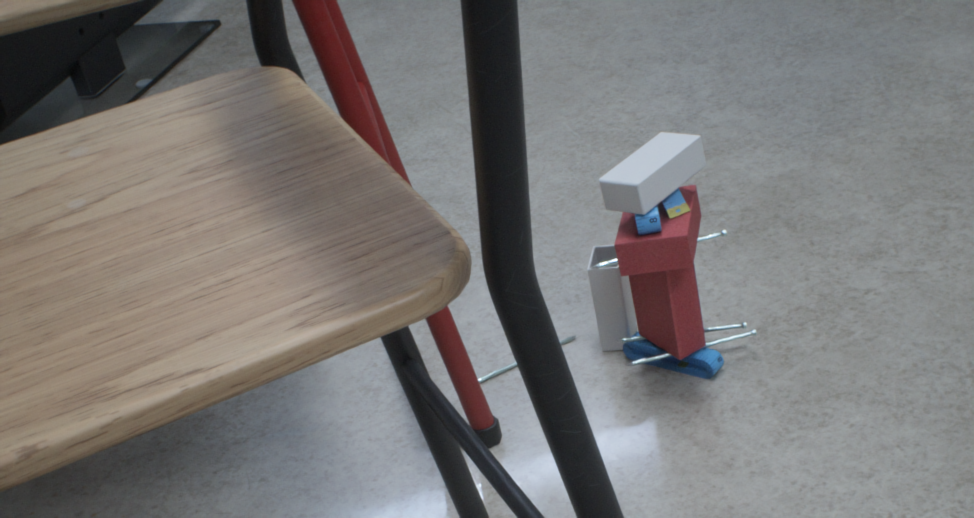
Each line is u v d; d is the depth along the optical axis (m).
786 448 1.244
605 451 1.284
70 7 1.074
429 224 0.689
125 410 0.608
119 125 0.856
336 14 1.465
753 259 1.496
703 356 1.337
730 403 1.308
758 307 1.424
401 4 2.281
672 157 1.237
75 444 0.603
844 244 1.488
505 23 0.571
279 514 1.295
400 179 0.735
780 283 1.451
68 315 0.680
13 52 1.990
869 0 1.972
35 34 2.030
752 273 1.475
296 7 1.089
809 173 1.619
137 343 0.648
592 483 0.697
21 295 0.705
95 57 2.158
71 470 1.408
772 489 1.204
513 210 0.612
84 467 1.408
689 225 1.244
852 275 1.440
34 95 2.045
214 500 1.328
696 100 1.819
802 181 1.608
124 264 0.712
